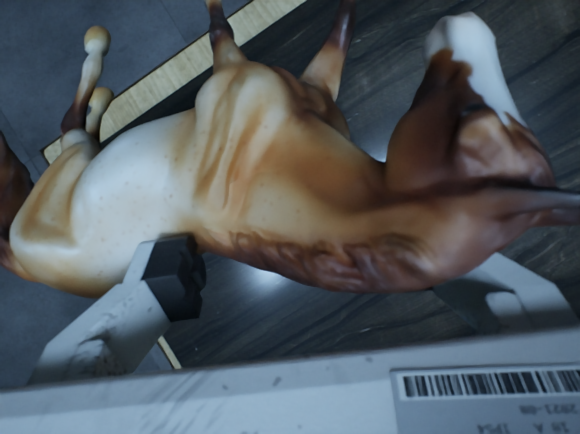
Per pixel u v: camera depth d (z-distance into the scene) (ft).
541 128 1.128
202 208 0.348
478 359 0.195
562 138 1.124
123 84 3.772
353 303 1.235
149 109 1.262
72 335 0.282
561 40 1.103
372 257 0.245
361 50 1.169
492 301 0.246
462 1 1.125
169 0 3.652
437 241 0.222
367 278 0.252
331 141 0.324
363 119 1.185
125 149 0.397
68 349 0.272
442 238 0.221
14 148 3.961
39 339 4.106
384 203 0.254
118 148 0.402
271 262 0.312
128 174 0.386
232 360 1.299
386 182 0.266
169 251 0.343
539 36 1.109
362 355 0.209
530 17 1.108
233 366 0.217
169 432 0.191
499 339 0.203
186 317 0.353
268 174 0.325
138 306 0.318
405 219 0.237
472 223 0.212
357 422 0.181
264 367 0.212
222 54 0.424
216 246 0.353
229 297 1.282
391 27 1.154
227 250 0.347
